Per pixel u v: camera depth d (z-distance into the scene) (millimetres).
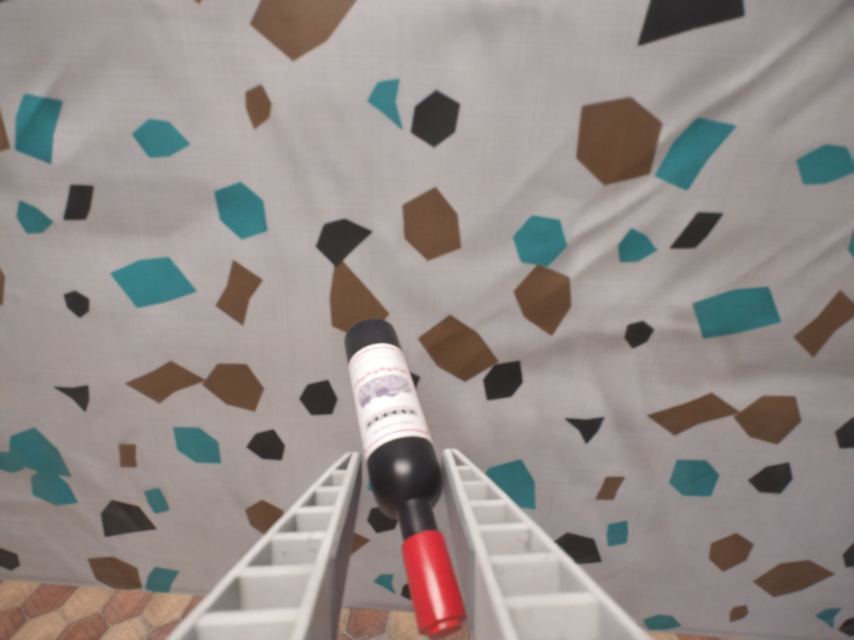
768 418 262
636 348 249
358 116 212
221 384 274
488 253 234
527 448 279
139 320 260
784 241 223
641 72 199
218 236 238
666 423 267
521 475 288
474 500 118
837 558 299
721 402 259
